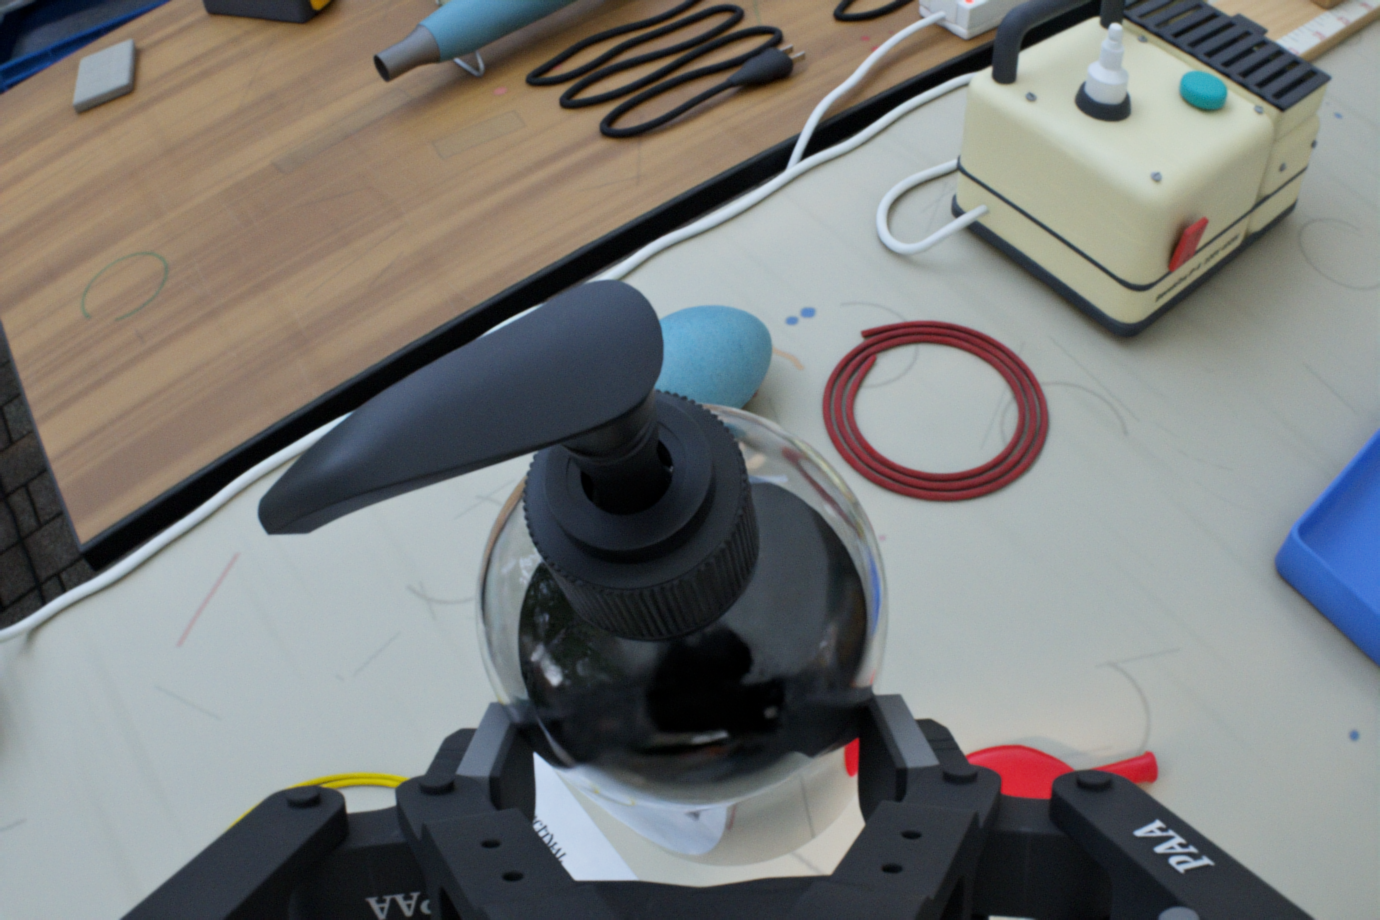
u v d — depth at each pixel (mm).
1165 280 578
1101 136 547
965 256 655
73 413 637
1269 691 475
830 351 617
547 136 754
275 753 496
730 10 835
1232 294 625
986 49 794
